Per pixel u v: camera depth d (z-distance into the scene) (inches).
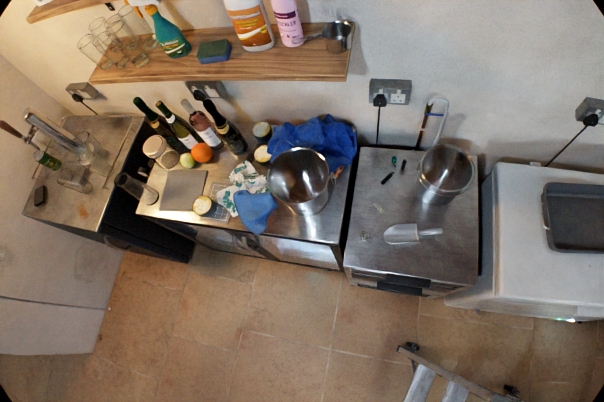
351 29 30.72
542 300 37.69
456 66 36.82
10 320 56.46
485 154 53.44
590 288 36.61
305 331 73.09
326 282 76.53
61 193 56.69
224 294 80.14
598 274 36.97
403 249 44.87
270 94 49.72
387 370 66.64
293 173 45.85
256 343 74.06
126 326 81.58
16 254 58.04
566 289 37.35
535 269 39.19
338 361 69.27
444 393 46.10
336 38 33.20
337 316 73.06
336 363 69.18
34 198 57.00
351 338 70.64
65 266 70.70
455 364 64.35
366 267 44.88
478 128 47.17
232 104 54.37
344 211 46.85
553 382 58.40
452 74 38.20
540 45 30.66
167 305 81.81
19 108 55.25
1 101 51.01
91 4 26.70
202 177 52.05
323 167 41.69
